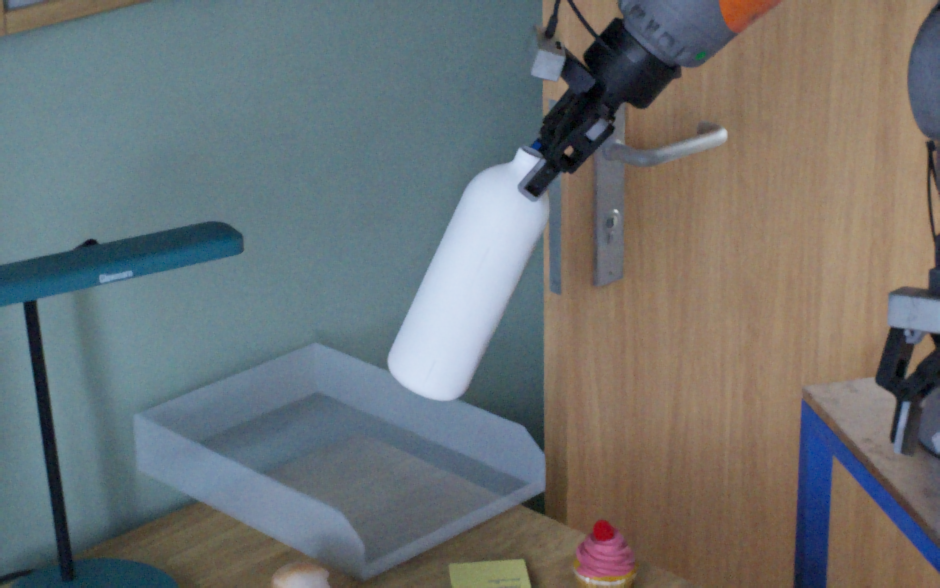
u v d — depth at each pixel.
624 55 1.938
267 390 2.486
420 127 2.545
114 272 1.891
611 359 2.634
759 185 2.715
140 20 2.227
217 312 2.403
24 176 2.179
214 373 2.423
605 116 1.938
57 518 2.181
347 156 2.477
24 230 2.196
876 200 2.872
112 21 2.203
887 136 2.848
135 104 2.251
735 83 2.635
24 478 2.278
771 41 2.654
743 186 2.697
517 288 2.738
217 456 2.459
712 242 2.690
